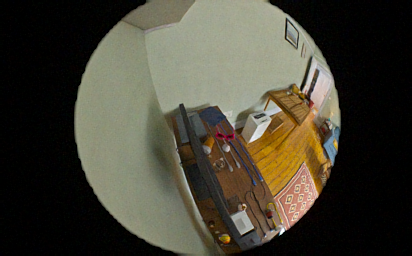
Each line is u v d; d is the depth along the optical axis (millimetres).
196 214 594
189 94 931
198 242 191
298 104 1169
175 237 120
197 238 227
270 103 1658
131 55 246
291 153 1322
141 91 395
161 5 96
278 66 1025
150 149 362
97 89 83
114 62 133
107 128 120
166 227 137
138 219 76
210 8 350
